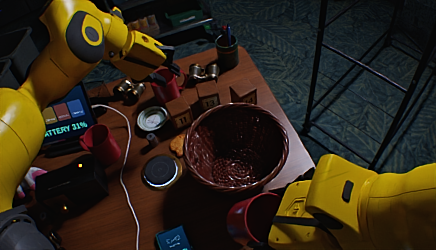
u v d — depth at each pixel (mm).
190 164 704
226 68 1073
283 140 719
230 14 2835
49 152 947
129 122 982
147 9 2386
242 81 933
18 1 3267
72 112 891
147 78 749
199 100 926
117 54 655
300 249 357
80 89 861
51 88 526
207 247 725
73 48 476
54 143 931
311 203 286
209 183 671
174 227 749
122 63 671
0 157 283
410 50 2344
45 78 510
